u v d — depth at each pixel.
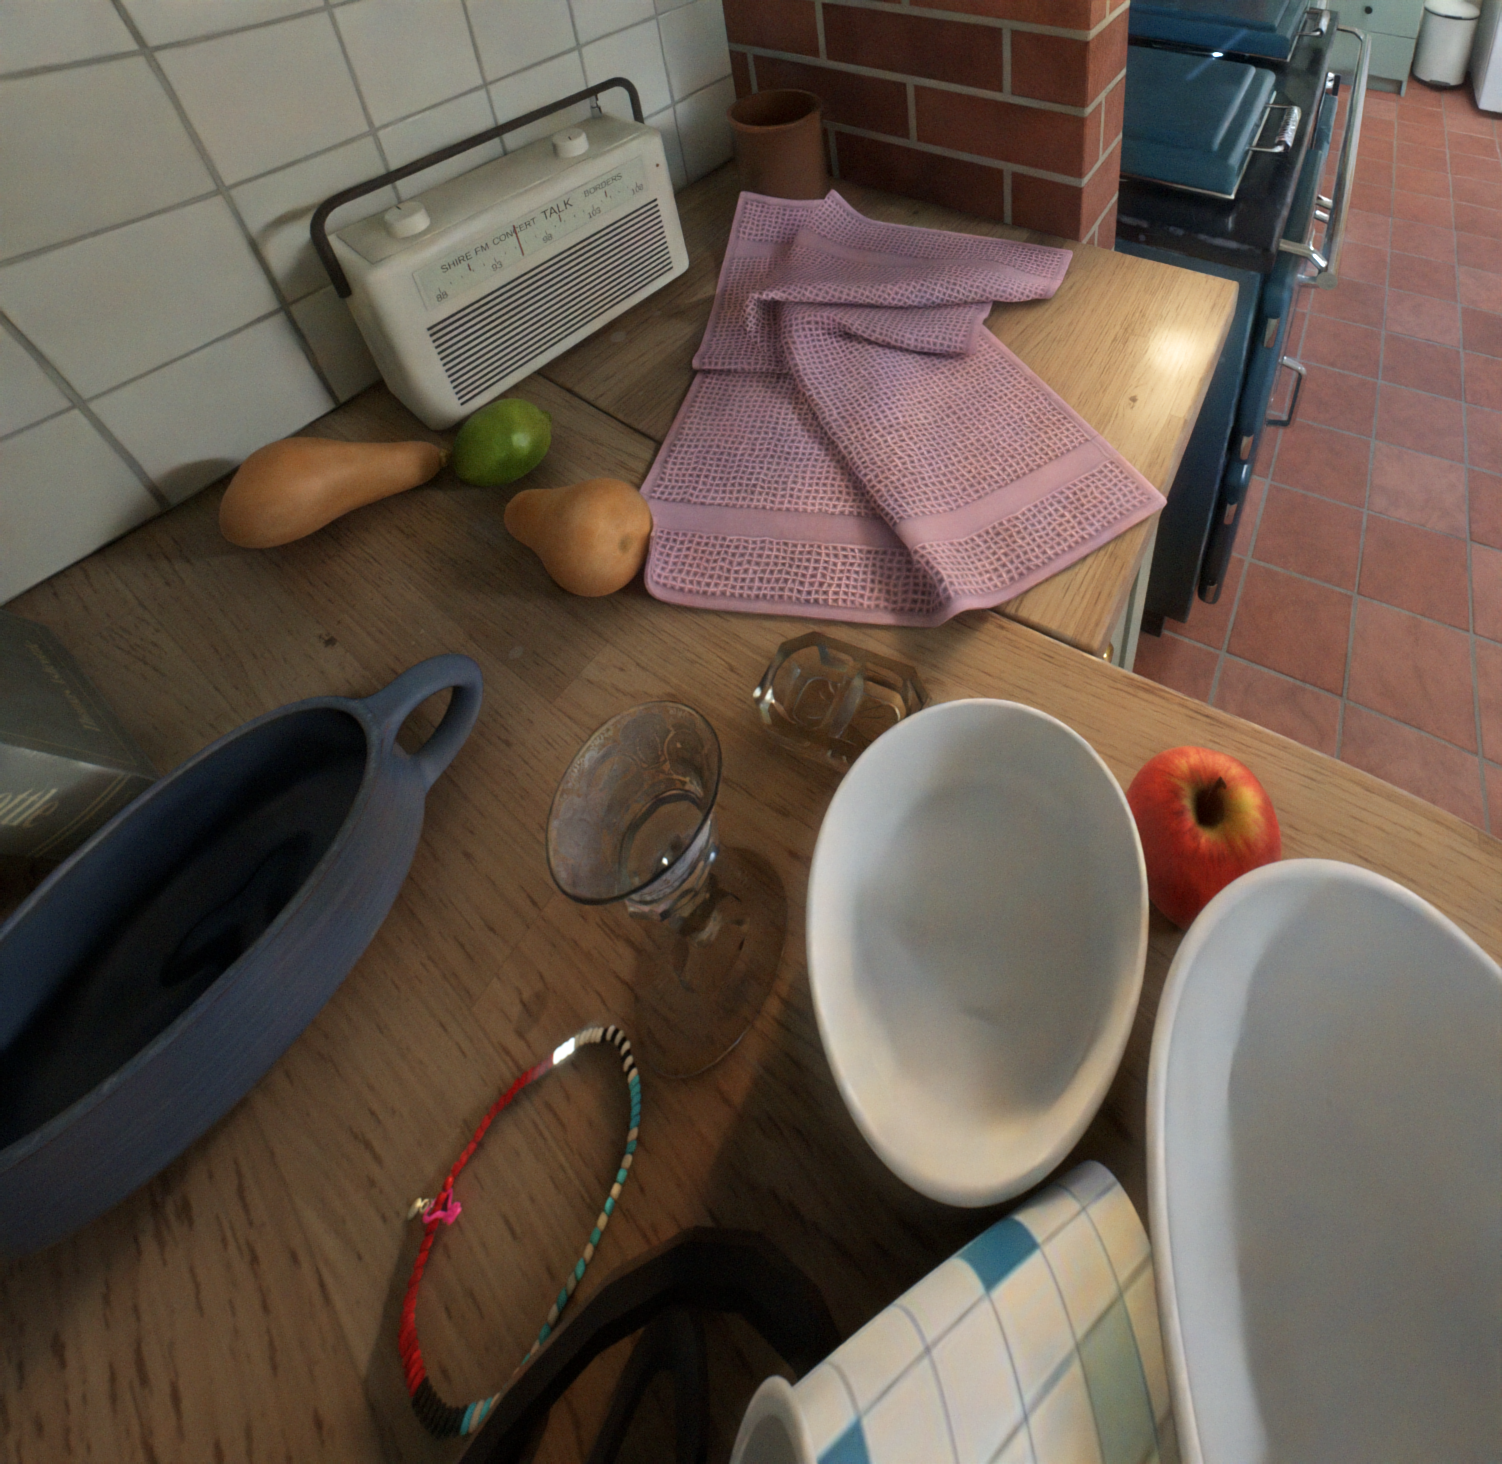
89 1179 0.252
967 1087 0.265
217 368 0.499
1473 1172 0.236
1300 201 1.094
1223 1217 0.227
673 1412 0.232
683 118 0.879
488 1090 0.276
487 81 0.652
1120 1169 0.256
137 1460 0.239
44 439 0.439
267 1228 0.262
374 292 0.491
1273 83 1.187
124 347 0.458
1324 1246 0.234
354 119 0.554
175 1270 0.259
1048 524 0.495
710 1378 0.234
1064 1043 0.273
